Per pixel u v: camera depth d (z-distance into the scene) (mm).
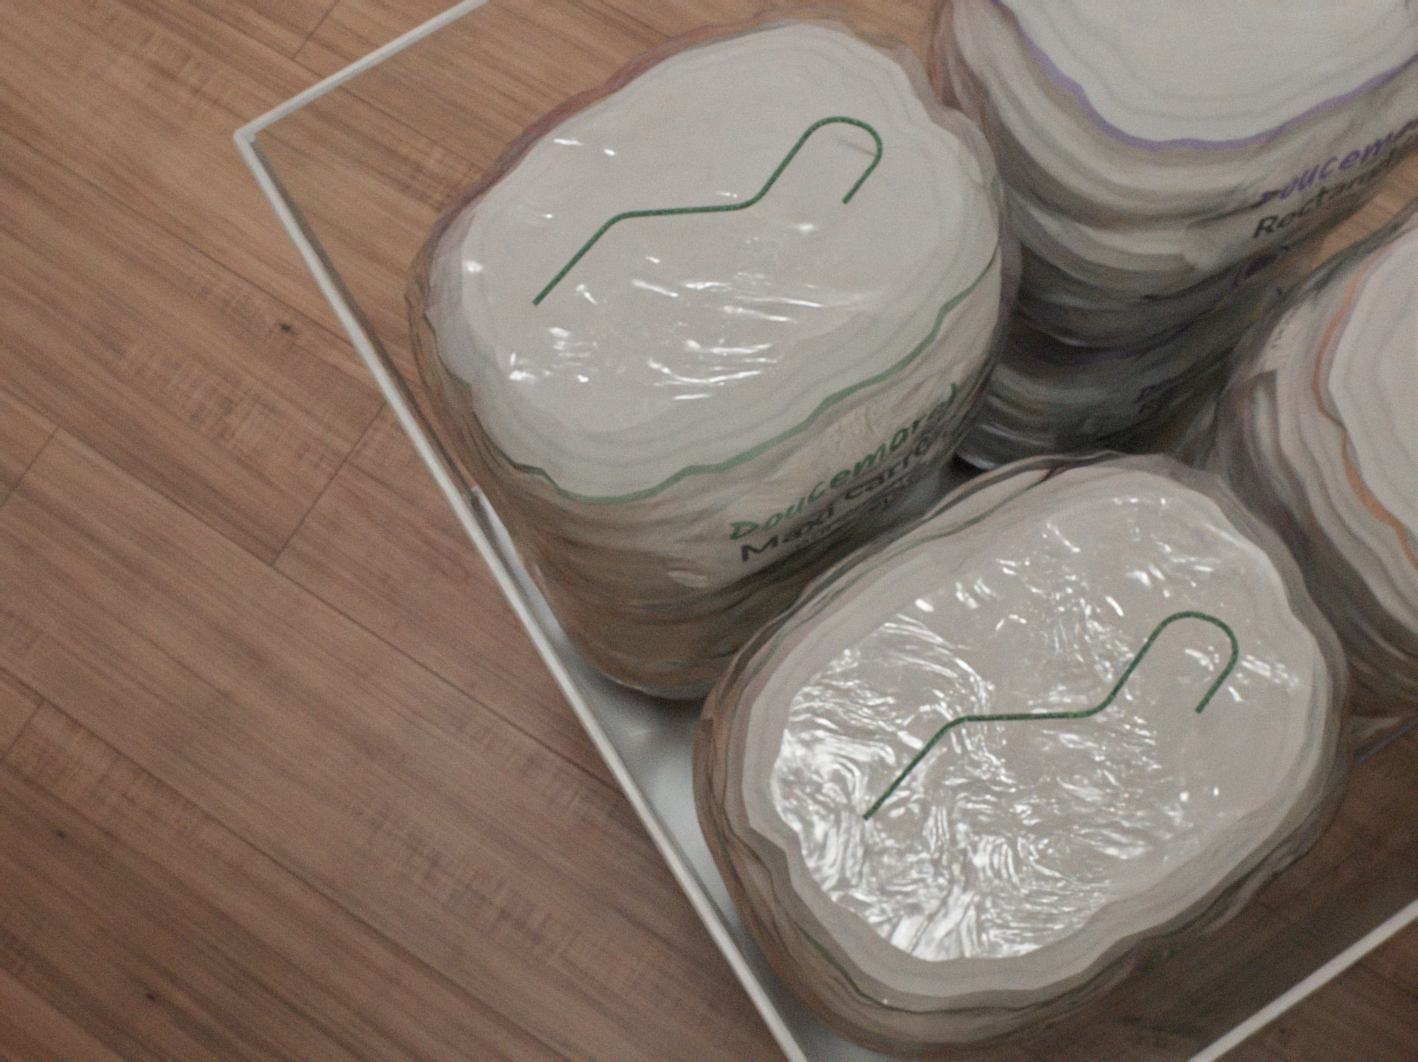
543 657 387
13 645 1308
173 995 1238
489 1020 1228
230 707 1292
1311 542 456
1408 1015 1209
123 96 1427
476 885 1253
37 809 1275
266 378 1358
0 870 1264
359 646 1301
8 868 1264
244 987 1238
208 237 1391
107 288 1382
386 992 1235
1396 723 595
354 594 1311
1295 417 444
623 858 1255
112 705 1294
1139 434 743
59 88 1431
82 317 1376
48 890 1260
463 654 1297
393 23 1436
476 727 1283
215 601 1313
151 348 1367
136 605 1314
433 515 1325
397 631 1303
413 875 1256
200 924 1251
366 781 1275
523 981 1235
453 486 399
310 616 1308
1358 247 472
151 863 1263
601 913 1246
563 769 1273
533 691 1289
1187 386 666
